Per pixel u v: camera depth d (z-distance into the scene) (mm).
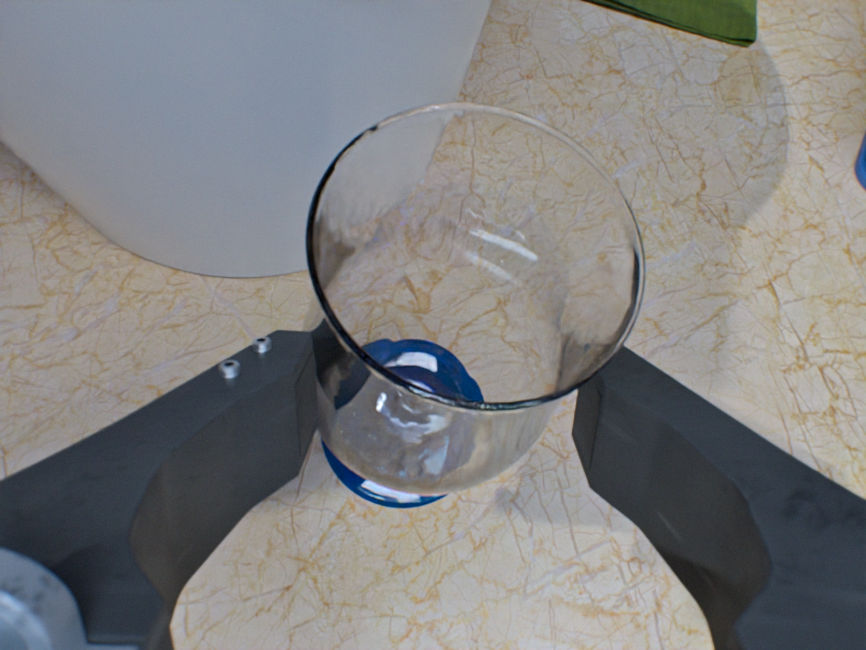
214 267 265
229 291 277
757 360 305
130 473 82
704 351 302
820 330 317
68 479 80
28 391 247
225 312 272
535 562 250
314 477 250
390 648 230
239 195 203
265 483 113
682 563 98
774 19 411
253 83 152
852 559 72
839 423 297
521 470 264
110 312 265
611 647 242
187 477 91
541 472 265
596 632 243
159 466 84
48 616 53
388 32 158
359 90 173
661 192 338
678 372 295
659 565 258
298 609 231
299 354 119
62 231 276
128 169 185
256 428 107
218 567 232
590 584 250
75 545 69
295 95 162
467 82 348
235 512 106
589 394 122
